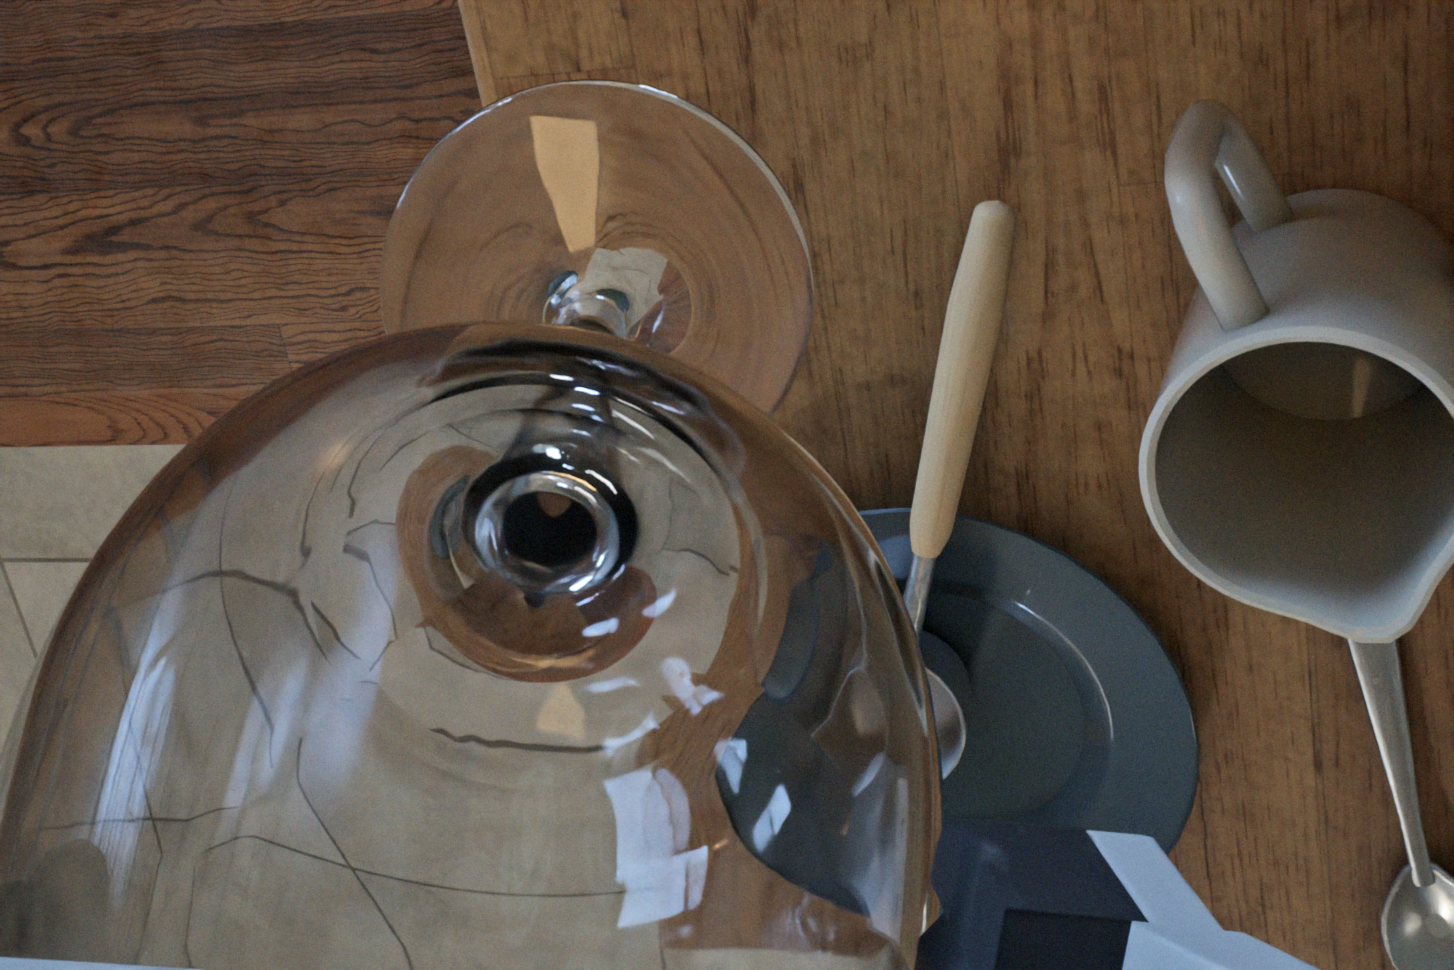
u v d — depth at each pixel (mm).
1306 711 592
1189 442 503
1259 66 511
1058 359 563
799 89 549
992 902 135
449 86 1617
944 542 569
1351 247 481
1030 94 531
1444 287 484
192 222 1750
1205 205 445
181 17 1660
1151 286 545
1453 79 499
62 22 1695
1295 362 538
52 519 1956
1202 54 513
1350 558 491
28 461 1930
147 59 1687
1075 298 553
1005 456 582
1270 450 528
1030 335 562
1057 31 521
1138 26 515
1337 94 509
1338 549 494
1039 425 574
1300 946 631
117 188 1756
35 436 1910
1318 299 454
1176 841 606
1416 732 585
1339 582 483
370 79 1635
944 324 547
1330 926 624
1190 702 583
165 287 1790
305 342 1774
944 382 547
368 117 1651
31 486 1944
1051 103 530
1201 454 507
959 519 578
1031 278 554
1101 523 583
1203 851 625
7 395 1900
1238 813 615
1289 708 593
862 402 587
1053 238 547
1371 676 574
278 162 1696
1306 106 512
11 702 2088
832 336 580
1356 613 475
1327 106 511
